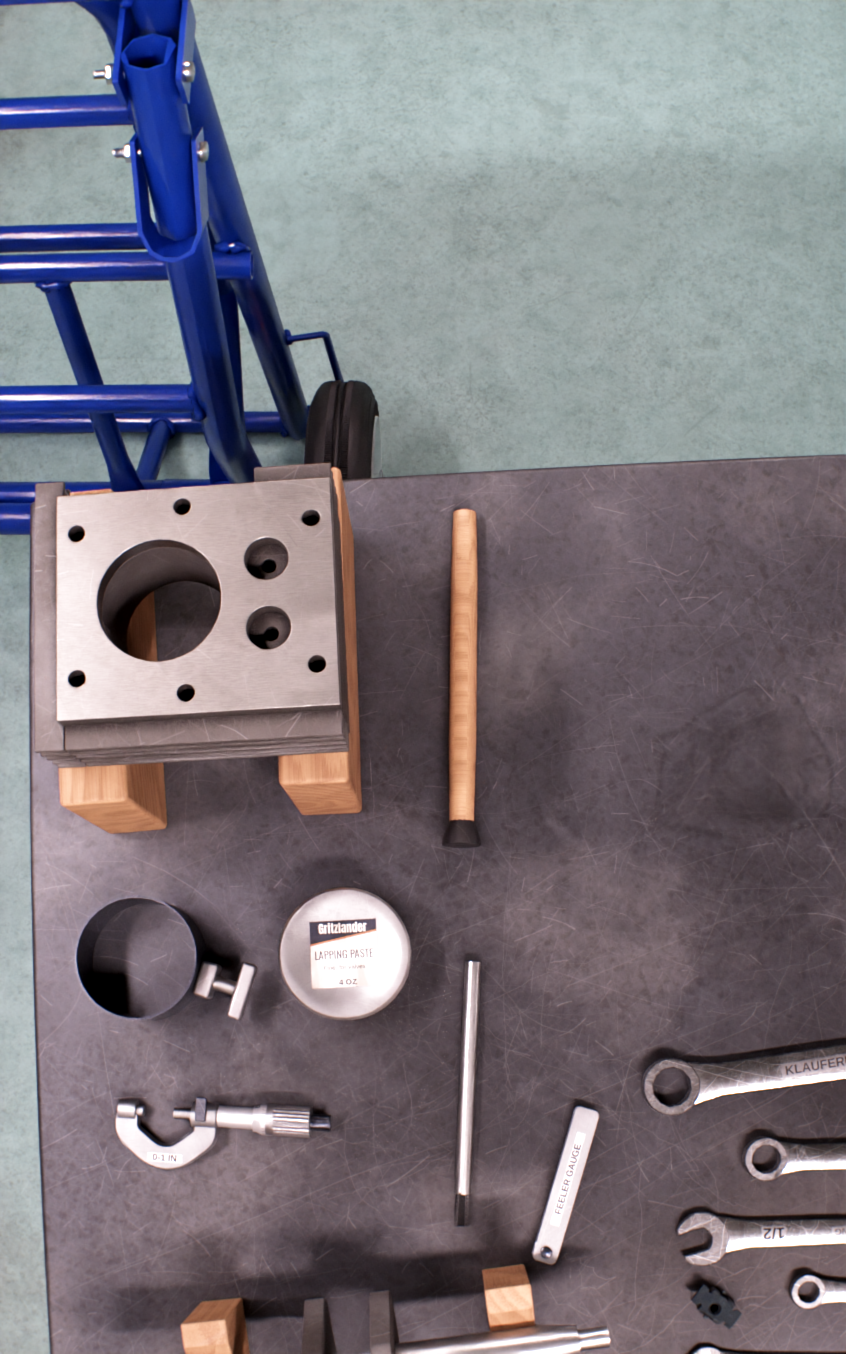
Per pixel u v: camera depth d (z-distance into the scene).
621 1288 0.822
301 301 1.871
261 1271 0.826
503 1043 0.852
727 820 0.877
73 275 1.277
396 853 0.875
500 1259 0.826
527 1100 0.845
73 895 0.871
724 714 0.890
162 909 0.869
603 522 0.916
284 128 1.924
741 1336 0.815
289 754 0.756
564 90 1.934
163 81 0.920
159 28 0.932
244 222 1.249
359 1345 0.817
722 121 1.923
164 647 0.902
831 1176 0.834
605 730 0.889
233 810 0.881
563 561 0.911
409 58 1.946
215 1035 0.854
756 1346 0.814
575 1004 0.856
